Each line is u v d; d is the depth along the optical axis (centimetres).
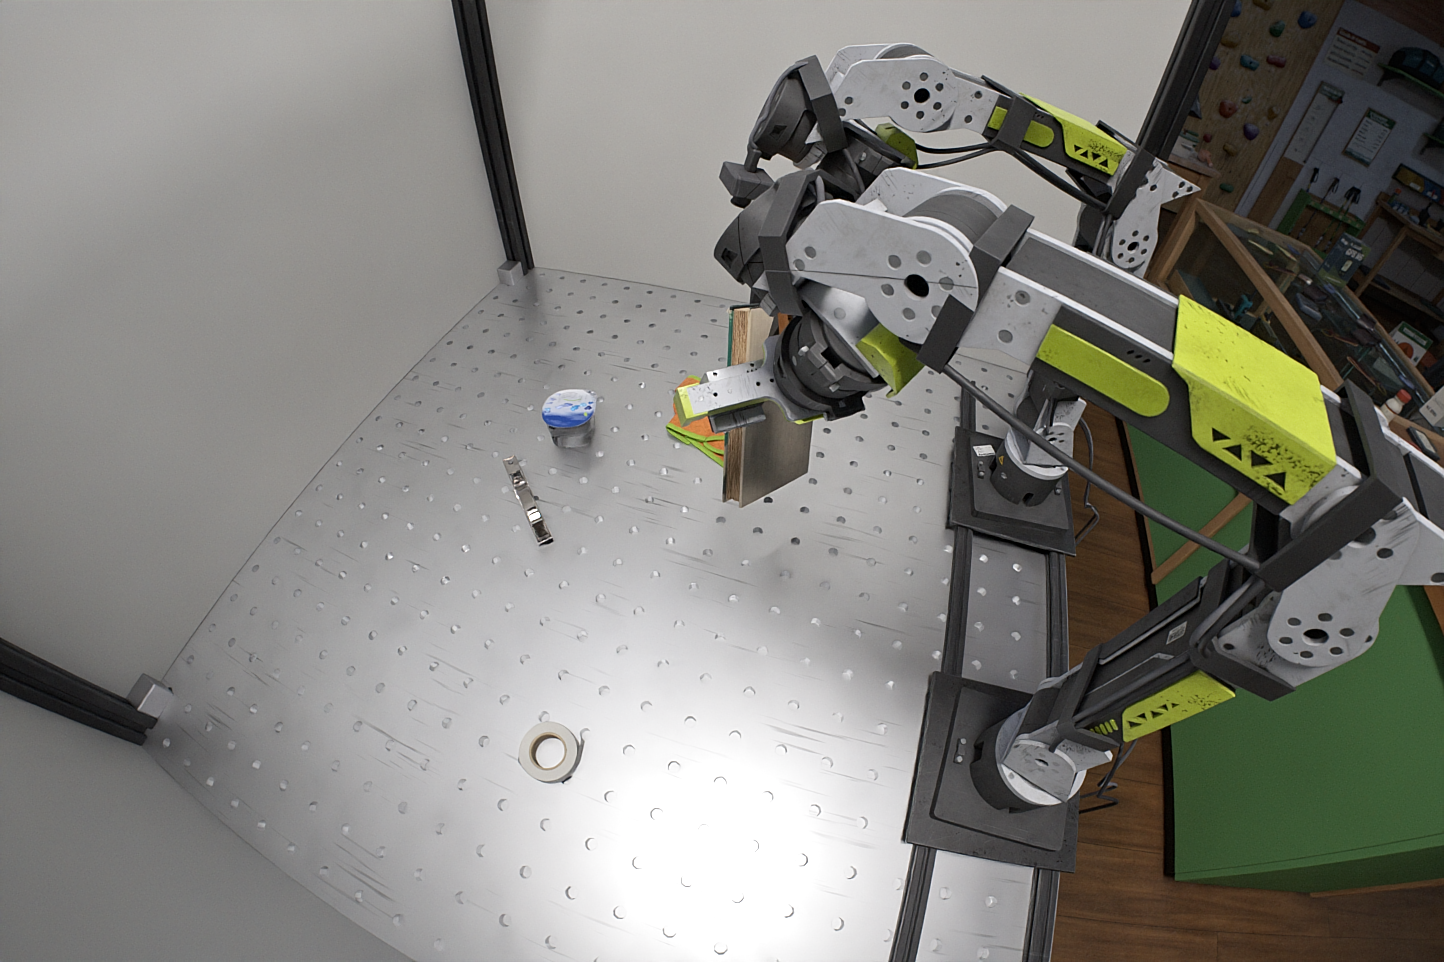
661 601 63.9
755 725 55.2
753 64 68.6
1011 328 20.6
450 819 46.7
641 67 72.8
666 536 69.6
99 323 37.4
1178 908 97.2
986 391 89.9
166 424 47.7
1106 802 116.5
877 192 26.4
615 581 65.2
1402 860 51.8
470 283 97.1
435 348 92.2
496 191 93.1
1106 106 57.1
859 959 40.6
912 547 69.8
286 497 68.2
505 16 69.9
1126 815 113.8
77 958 13.5
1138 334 17.9
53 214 29.9
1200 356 16.9
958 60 60.0
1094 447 197.5
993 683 58.2
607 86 76.4
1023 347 20.7
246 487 61.0
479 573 64.8
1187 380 16.3
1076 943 95.4
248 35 41.1
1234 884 89.5
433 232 83.2
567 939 40.9
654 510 72.0
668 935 42.6
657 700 56.4
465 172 85.2
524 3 67.7
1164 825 111.1
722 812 49.4
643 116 79.1
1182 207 230.2
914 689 57.9
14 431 31.2
